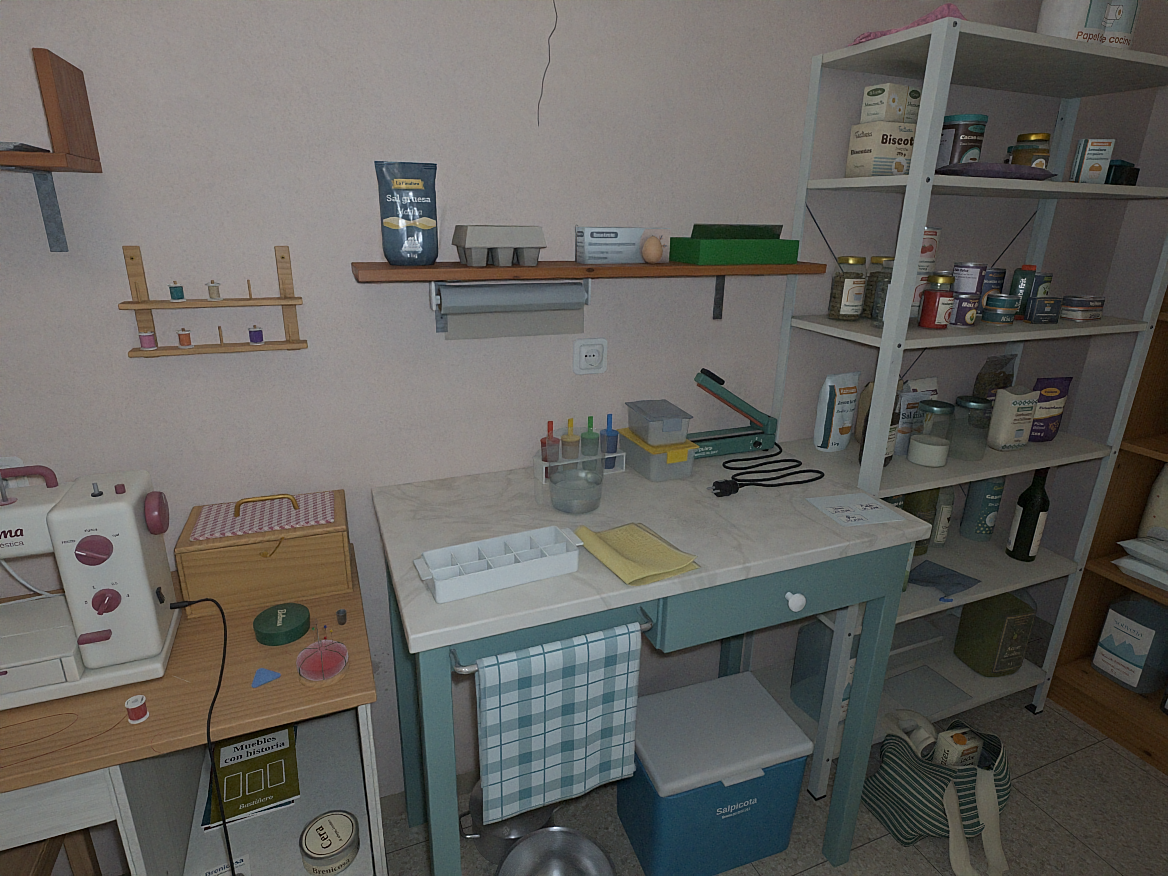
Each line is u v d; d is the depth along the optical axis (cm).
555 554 109.4
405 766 155.6
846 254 166.8
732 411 167.9
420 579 103.4
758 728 151.8
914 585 176.1
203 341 117.7
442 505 129.5
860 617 161.5
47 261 105.9
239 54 107.4
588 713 102.3
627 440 158.3
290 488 131.2
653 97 135.8
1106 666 201.6
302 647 105.6
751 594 113.8
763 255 139.6
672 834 141.3
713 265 133.8
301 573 116.7
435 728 98.8
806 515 128.5
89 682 93.5
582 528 114.8
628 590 101.9
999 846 157.8
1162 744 182.0
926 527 125.2
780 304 163.6
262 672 99.2
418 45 116.7
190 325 116.2
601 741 105.8
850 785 146.1
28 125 100.1
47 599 103.4
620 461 149.3
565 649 97.5
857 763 144.6
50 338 109.0
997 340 145.9
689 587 106.5
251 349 116.5
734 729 151.4
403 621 94.5
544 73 126.1
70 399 112.6
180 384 118.3
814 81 146.5
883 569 125.5
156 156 107.2
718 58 138.6
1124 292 205.4
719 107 141.9
